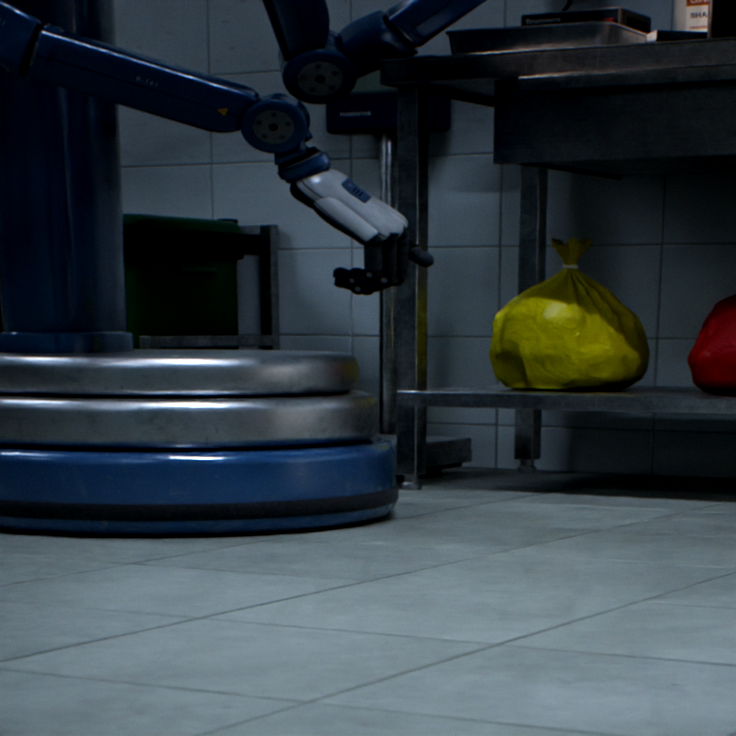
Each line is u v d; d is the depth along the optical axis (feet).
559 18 10.019
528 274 11.134
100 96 7.571
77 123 8.153
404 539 8.048
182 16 11.982
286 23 9.565
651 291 11.085
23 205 8.164
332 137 11.741
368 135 11.629
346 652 5.337
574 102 9.226
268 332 12.198
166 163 12.327
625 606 6.235
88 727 4.351
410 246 8.176
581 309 9.973
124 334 8.831
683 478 11.175
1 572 6.967
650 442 11.342
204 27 11.933
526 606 6.200
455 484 10.706
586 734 4.299
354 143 11.687
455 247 11.574
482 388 10.540
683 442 11.250
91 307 8.434
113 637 5.589
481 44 9.416
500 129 9.434
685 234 10.902
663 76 8.884
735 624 5.860
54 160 8.109
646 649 5.408
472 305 11.624
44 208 8.162
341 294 12.009
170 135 12.257
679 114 9.010
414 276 9.958
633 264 11.090
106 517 7.975
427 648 5.407
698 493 10.224
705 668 5.123
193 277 11.622
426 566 7.183
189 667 5.098
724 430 11.114
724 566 7.219
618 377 10.059
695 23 9.974
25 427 8.062
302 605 6.201
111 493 7.951
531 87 9.187
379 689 4.811
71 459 7.948
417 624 5.826
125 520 7.976
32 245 8.211
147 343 11.154
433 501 9.714
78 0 8.047
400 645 5.455
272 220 12.089
